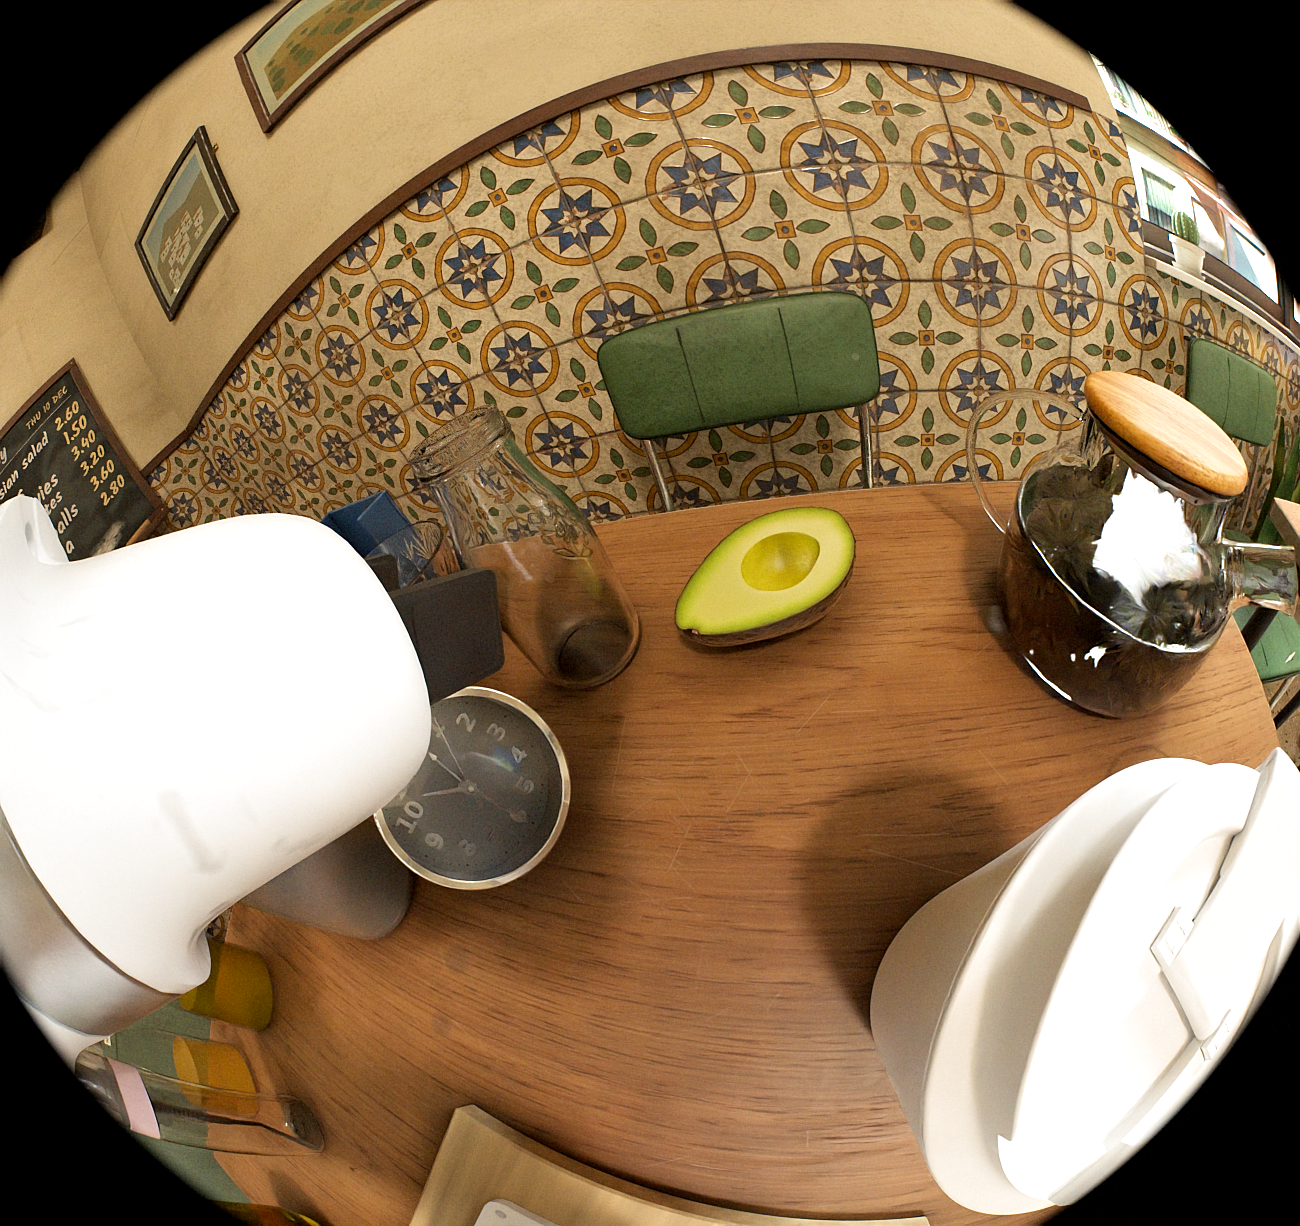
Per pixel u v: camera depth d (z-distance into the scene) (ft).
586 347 2.218
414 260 1.802
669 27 0.626
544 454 2.870
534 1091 0.349
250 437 2.985
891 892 0.418
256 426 2.876
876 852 0.458
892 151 0.982
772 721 0.628
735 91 0.925
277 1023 0.432
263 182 1.092
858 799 0.511
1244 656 0.268
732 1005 0.390
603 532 1.079
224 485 3.518
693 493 2.919
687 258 1.724
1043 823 0.379
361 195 1.394
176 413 2.715
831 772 0.548
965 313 1.530
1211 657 0.325
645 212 1.550
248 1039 0.392
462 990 0.474
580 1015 0.423
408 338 2.237
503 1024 0.428
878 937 0.388
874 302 1.672
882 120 0.854
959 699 0.537
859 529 0.814
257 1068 0.338
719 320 1.549
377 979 0.501
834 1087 0.275
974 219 1.101
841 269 1.587
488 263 1.834
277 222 1.401
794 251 1.578
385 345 2.277
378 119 0.974
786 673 0.671
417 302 2.032
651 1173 0.236
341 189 1.328
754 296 1.823
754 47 0.664
